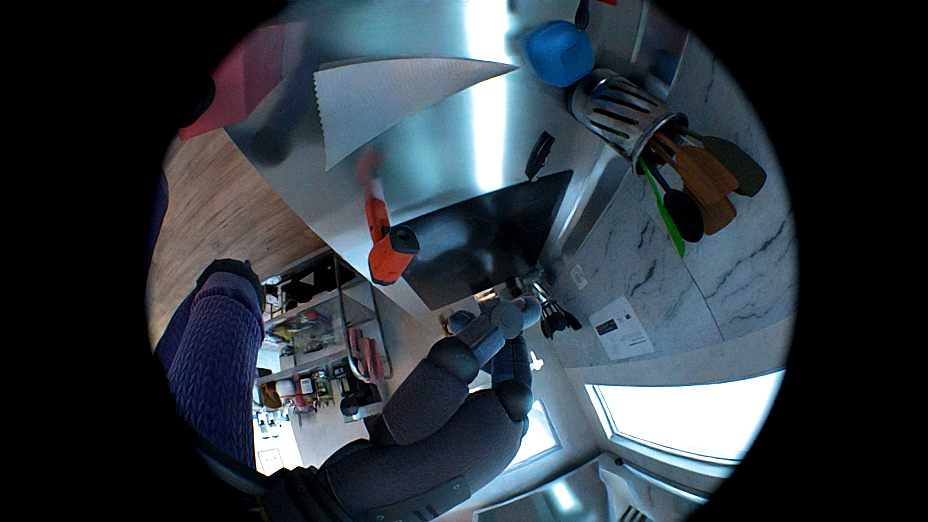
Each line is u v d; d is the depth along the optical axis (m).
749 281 0.220
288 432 2.474
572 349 1.132
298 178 0.272
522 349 0.105
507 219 0.591
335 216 0.368
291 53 0.129
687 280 0.378
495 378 0.091
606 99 0.279
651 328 0.532
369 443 0.063
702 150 0.162
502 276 0.955
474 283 0.900
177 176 0.461
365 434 1.246
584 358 1.021
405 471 0.056
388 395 1.365
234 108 0.083
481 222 0.559
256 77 0.090
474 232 0.586
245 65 0.065
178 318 0.111
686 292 0.387
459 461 0.063
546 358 1.419
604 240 0.627
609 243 0.610
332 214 0.361
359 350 1.129
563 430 1.206
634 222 0.487
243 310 0.125
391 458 0.058
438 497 0.058
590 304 0.828
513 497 1.031
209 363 0.068
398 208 0.419
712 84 0.148
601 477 0.819
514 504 0.906
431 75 0.206
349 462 0.055
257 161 0.213
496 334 0.094
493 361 0.101
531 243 0.780
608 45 0.226
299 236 1.305
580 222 0.678
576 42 0.192
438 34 0.183
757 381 0.741
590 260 0.735
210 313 0.095
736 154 0.140
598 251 0.675
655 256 0.456
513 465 1.172
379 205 0.374
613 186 0.485
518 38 0.210
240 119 0.094
